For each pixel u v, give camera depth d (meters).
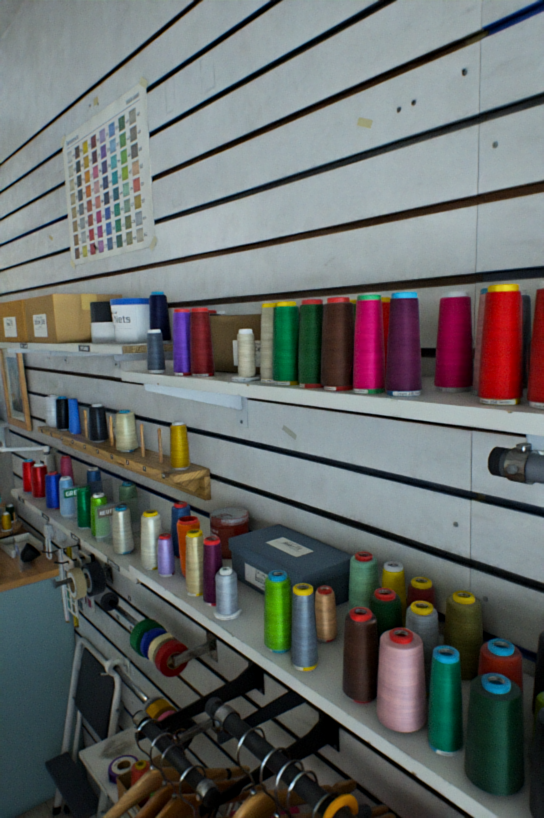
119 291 1.646
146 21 1.368
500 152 0.746
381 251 0.910
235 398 1.234
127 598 1.855
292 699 0.974
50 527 2.241
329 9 0.936
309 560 1.000
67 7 1.693
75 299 1.522
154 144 1.404
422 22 0.810
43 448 2.229
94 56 1.597
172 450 1.365
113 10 1.485
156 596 1.688
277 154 1.070
